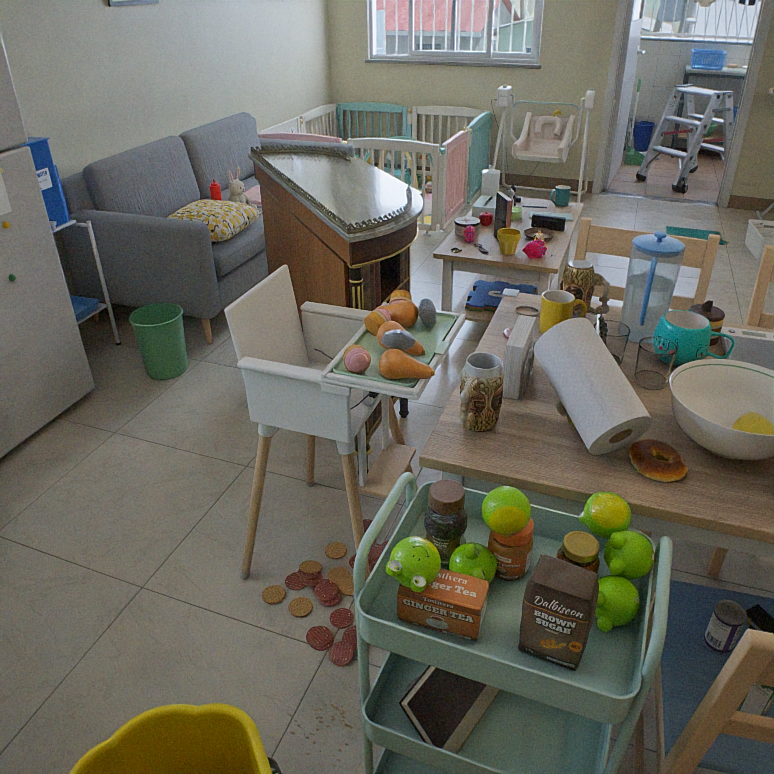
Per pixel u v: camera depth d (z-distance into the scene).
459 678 1.146
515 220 3.290
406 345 1.452
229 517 2.146
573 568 0.894
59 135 3.041
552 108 5.065
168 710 1.124
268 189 2.536
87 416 2.651
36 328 2.404
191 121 3.937
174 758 1.165
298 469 2.354
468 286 3.710
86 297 3.255
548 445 1.246
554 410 1.346
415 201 2.054
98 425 2.597
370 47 5.337
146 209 3.303
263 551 2.018
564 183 5.315
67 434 2.546
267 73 4.618
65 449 2.464
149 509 2.181
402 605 0.991
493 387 1.224
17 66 2.753
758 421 1.181
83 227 3.014
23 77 2.792
